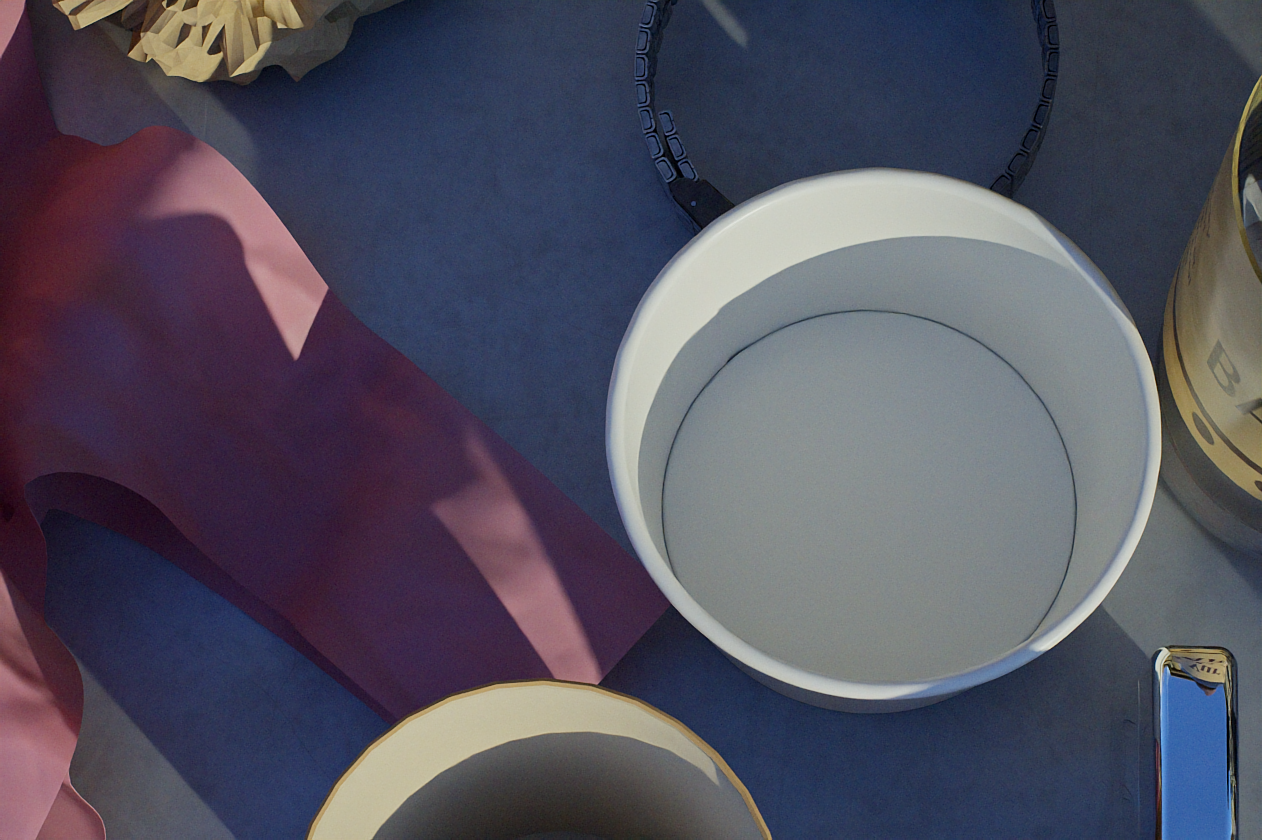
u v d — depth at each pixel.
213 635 0.633
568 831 0.617
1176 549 0.631
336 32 0.643
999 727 0.624
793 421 0.635
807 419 0.635
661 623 0.631
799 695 0.614
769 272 0.612
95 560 0.637
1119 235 0.647
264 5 0.632
